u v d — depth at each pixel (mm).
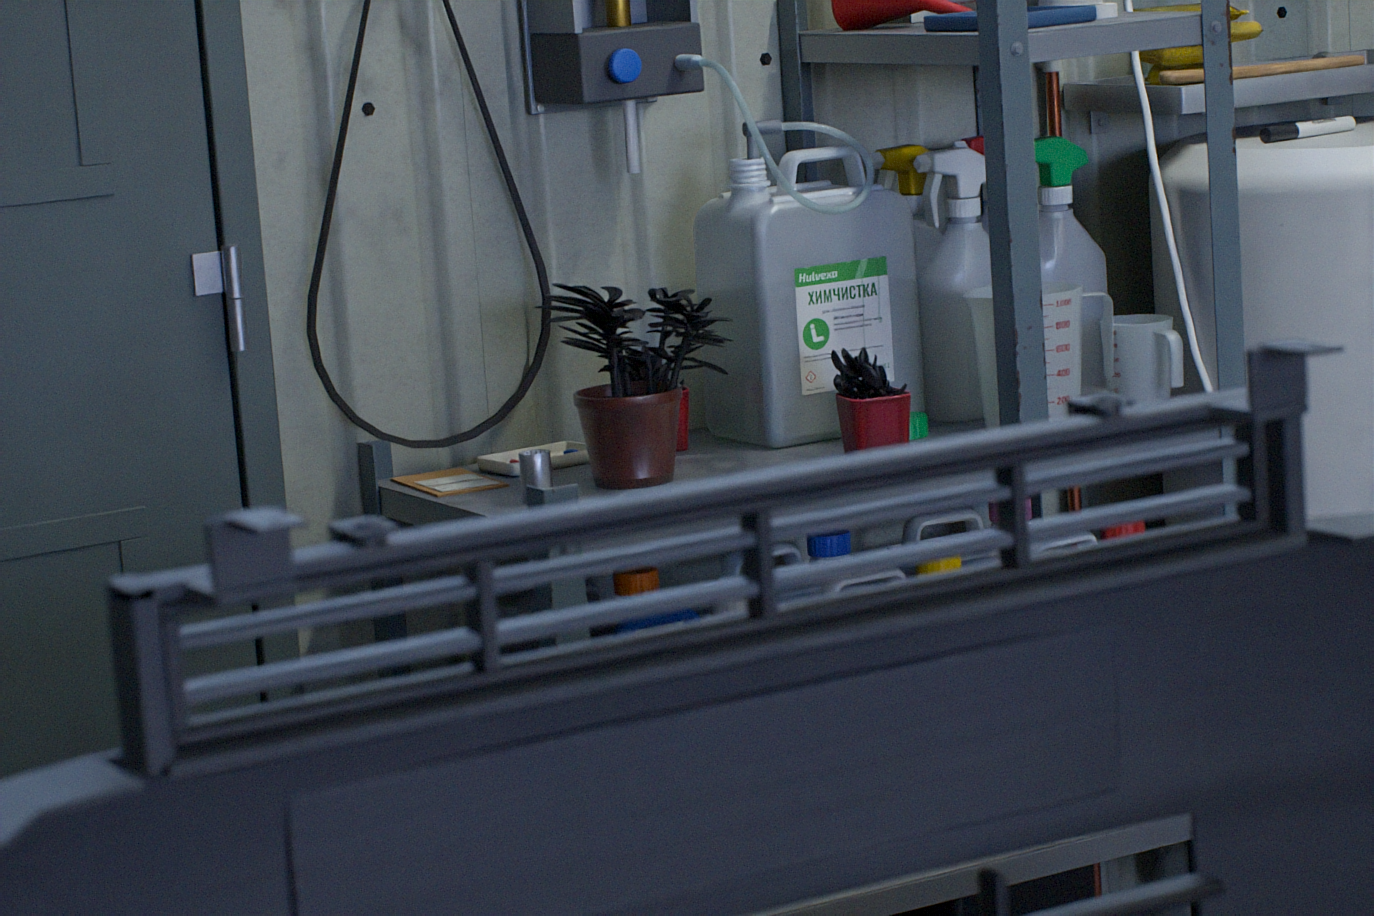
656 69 3364
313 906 1685
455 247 3396
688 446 3440
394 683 1654
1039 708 1898
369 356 3362
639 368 3406
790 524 1752
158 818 1632
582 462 3373
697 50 3385
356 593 3397
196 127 3248
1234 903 1980
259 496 3317
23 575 3211
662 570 3570
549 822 1747
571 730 1756
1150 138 3573
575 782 1752
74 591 3239
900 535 3707
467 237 3402
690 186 3525
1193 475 3603
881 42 3395
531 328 3463
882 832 1853
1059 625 1901
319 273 3301
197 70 3242
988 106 3245
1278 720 1983
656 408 3203
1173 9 3657
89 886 1620
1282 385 1832
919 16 3556
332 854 1687
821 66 3594
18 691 3222
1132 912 1912
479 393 3428
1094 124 3771
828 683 1826
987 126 3251
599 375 3496
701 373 3557
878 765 1847
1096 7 3372
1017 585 1814
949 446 1774
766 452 3371
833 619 1764
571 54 3333
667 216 3515
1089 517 1849
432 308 3404
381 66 3334
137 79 3213
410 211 3367
